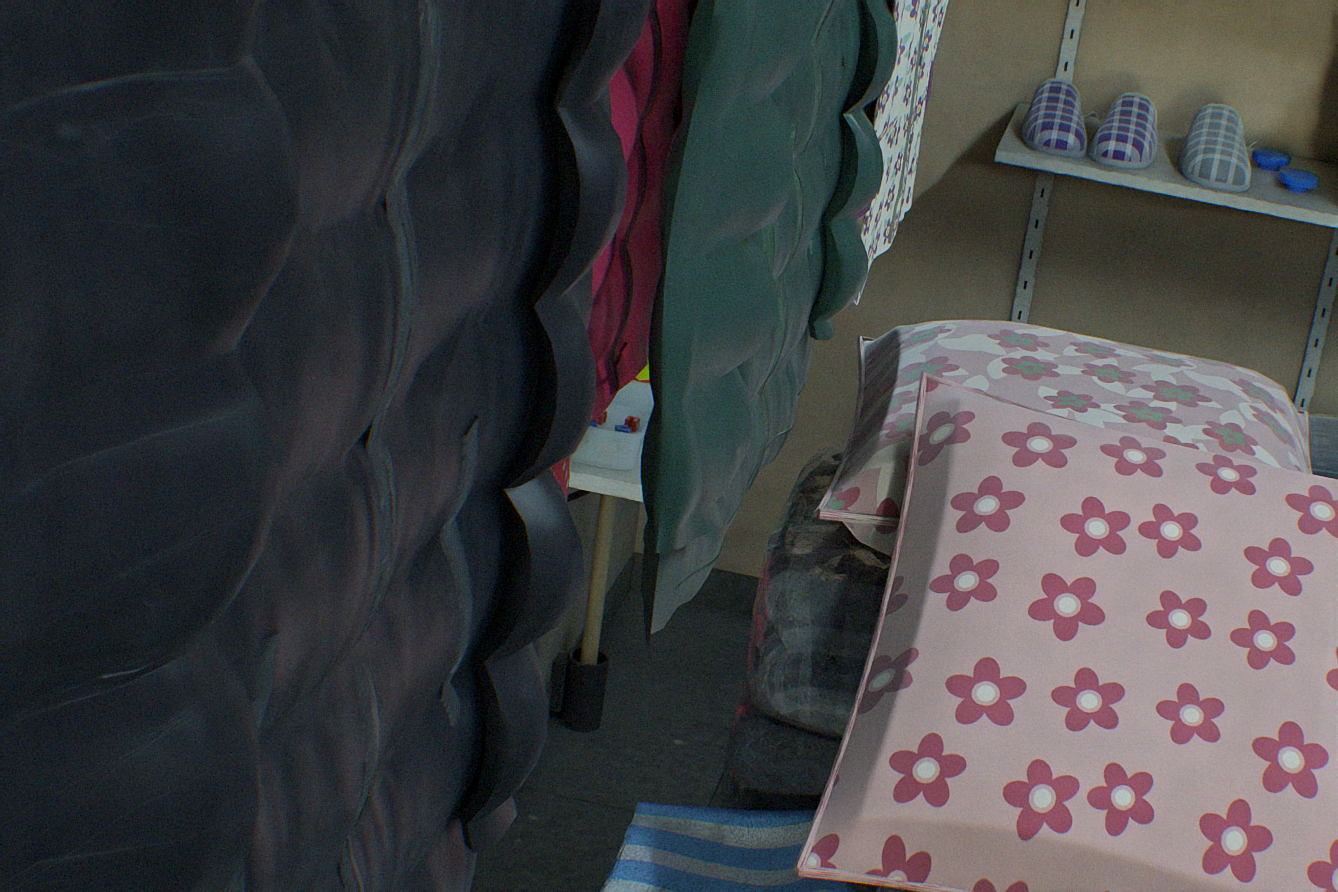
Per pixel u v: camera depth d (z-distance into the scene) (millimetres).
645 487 1172
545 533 860
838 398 3914
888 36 1444
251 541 549
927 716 1563
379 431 698
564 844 3299
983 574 1615
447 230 719
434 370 759
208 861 561
